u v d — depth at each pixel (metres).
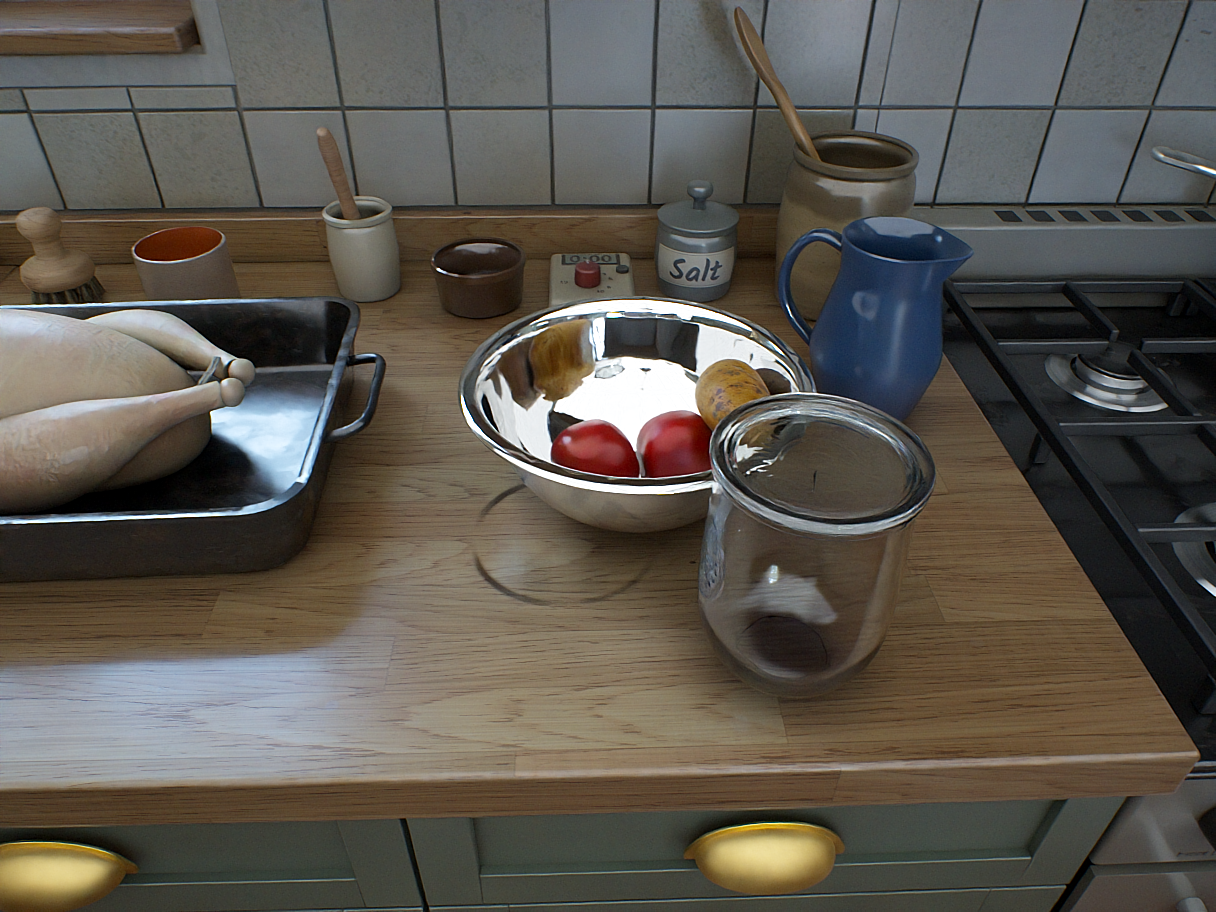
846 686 0.512
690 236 0.837
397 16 0.826
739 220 0.939
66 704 0.498
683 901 0.608
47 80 0.858
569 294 0.848
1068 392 0.836
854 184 0.766
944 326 0.935
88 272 0.856
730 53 0.856
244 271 0.933
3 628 0.542
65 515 0.527
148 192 0.920
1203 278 0.938
